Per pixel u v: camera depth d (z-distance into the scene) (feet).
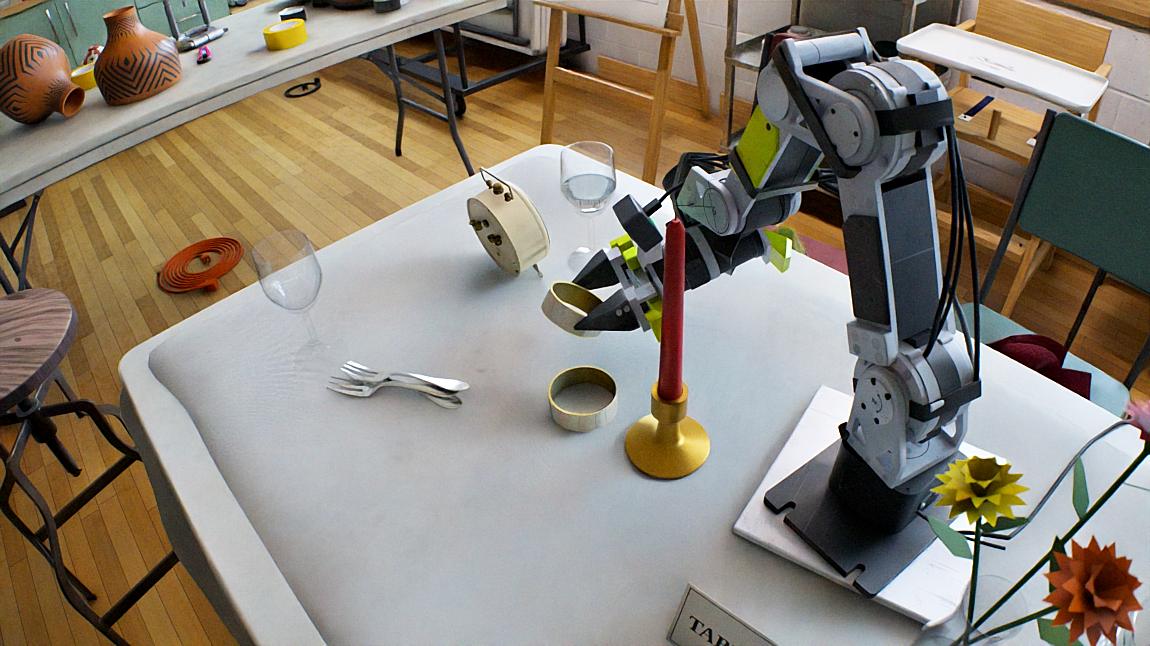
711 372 2.394
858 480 1.774
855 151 1.423
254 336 2.674
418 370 2.500
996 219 7.148
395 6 6.293
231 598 1.819
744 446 2.135
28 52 4.748
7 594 4.330
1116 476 1.834
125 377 2.572
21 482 3.007
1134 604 0.785
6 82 4.690
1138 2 4.905
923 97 1.333
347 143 9.820
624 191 3.377
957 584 1.646
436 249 3.069
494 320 2.687
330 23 6.278
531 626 1.723
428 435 2.259
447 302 2.793
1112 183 3.256
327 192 8.712
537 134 9.524
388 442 2.242
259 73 5.456
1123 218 3.251
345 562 1.872
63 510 4.000
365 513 2.013
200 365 2.545
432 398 2.376
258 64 5.523
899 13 6.917
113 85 5.068
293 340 2.663
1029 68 4.683
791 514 1.847
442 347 2.587
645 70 10.227
